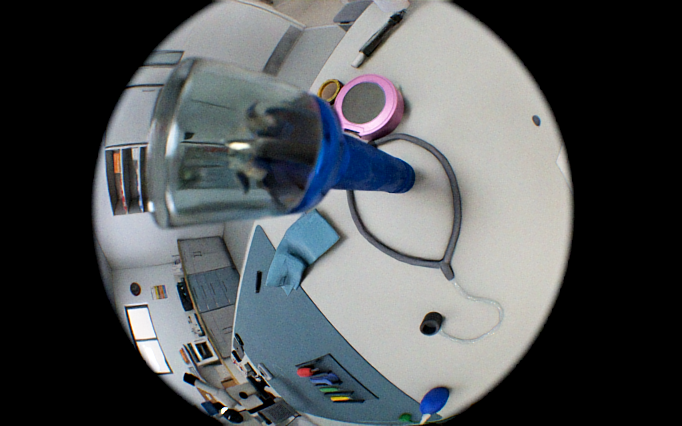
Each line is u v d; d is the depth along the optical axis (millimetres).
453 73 97
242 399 210
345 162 64
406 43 116
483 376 72
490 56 63
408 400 126
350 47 159
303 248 218
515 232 83
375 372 164
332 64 179
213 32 710
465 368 93
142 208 1170
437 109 116
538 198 66
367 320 174
